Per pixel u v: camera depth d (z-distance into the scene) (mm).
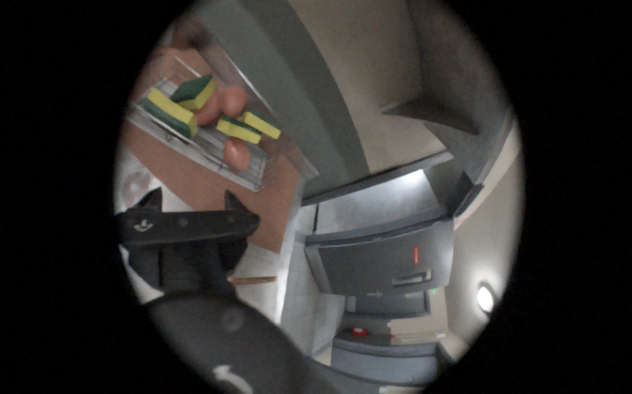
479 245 495
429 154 354
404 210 1192
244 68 220
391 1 77
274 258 291
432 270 801
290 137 383
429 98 195
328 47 190
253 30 146
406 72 192
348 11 119
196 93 92
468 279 571
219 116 162
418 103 215
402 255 975
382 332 1377
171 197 109
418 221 942
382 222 1295
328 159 460
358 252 1218
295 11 125
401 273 988
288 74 246
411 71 185
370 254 1151
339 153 433
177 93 80
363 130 351
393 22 113
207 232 54
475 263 512
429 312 1083
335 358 1112
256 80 252
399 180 1435
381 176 468
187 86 89
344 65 220
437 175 1406
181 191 128
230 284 61
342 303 2129
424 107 195
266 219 305
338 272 1387
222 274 60
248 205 265
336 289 1451
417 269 892
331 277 1457
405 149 368
